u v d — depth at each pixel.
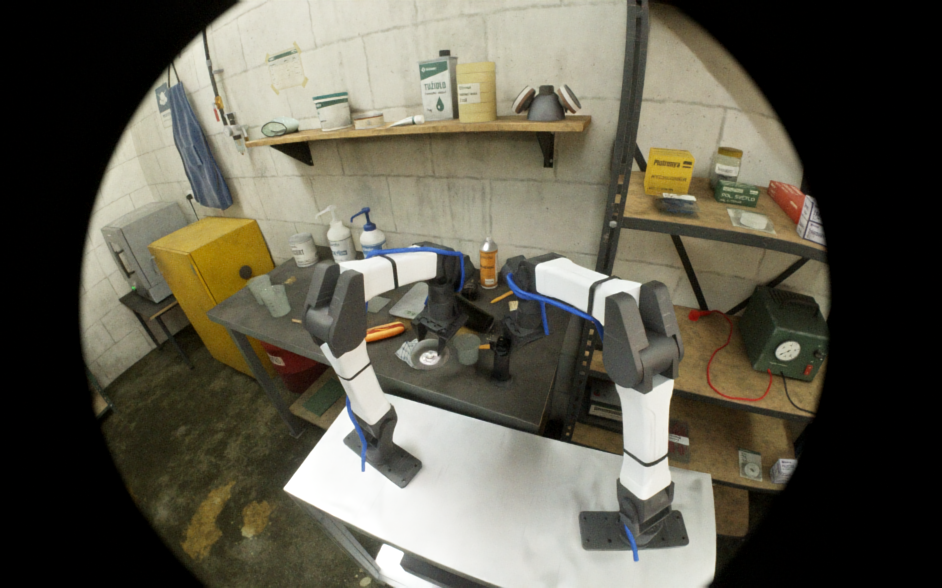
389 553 1.141
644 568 0.493
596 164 0.966
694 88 0.743
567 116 0.885
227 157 1.649
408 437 0.761
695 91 0.746
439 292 0.682
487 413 0.797
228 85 1.364
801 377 0.742
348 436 0.763
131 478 1.515
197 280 1.613
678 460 0.991
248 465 1.625
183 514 1.384
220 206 1.769
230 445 1.730
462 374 0.887
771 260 0.878
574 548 0.540
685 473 0.622
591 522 0.564
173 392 2.090
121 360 2.267
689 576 0.462
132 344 2.344
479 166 1.127
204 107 1.509
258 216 1.817
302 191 1.555
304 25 1.064
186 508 1.413
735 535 1.037
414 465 0.693
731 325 0.968
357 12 0.973
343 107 1.101
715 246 0.938
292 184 1.556
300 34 1.092
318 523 0.773
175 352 2.460
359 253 1.583
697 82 0.731
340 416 0.824
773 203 0.671
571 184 1.032
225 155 1.647
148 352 2.479
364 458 0.665
